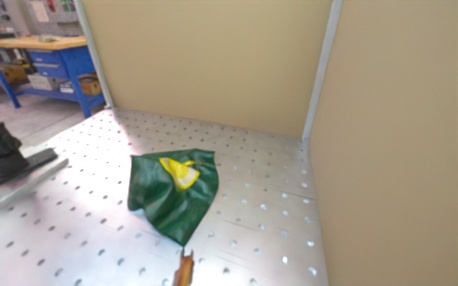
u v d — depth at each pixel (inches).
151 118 33.91
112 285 13.13
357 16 14.31
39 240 15.88
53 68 77.31
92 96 93.48
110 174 22.25
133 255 14.74
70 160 24.56
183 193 18.91
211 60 27.08
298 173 21.75
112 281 13.33
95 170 22.88
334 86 17.79
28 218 17.63
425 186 6.17
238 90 27.77
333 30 20.16
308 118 25.35
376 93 10.03
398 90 8.23
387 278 7.34
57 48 69.83
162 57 29.55
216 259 14.38
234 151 25.42
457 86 5.53
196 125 31.47
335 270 12.12
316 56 22.47
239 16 23.31
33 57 78.27
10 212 18.21
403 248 6.74
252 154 24.80
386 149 8.51
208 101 30.36
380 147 9.00
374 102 10.11
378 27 10.79
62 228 16.73
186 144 27.00
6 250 15.25
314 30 21.39
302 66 23.47
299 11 21.06
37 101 110.79
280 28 22.42
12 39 89.70
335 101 16.87
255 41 23.98
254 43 24.13
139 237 16.35
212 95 29.62
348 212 11.40
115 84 35.56
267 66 24.87
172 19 26.30
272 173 21.84
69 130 30.97
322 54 21.49
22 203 19.06
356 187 10.83
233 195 19.34
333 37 20.44
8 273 13.88
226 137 28.28
